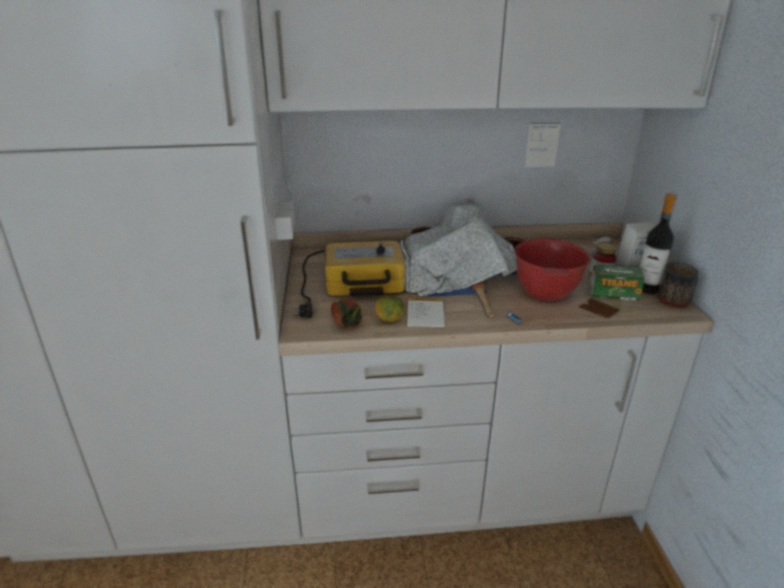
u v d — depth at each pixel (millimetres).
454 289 1693
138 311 1395
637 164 1927
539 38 1412
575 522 2040
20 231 1267
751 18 1351
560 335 1519
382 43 1383
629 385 1618
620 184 1984
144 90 1151
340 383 1562
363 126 1802
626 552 1928
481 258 1676
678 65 1476
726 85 1457
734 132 1438
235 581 1829
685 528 1727
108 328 1409
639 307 1615
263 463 1678
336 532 1857
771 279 1336
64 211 1256
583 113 1849
